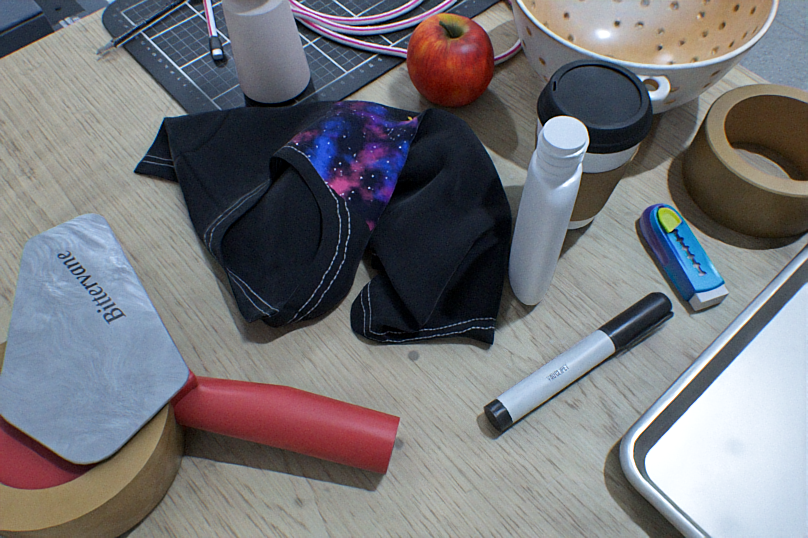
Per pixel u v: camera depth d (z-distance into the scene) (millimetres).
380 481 362
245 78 493
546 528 347
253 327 414
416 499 356
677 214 429
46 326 350
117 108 520
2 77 543
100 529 324
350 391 390
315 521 352
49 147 500
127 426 323
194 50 549
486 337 396
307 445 344
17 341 344
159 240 452
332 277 405
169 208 466
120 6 583
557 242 356
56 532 306
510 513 351
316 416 345
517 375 393
